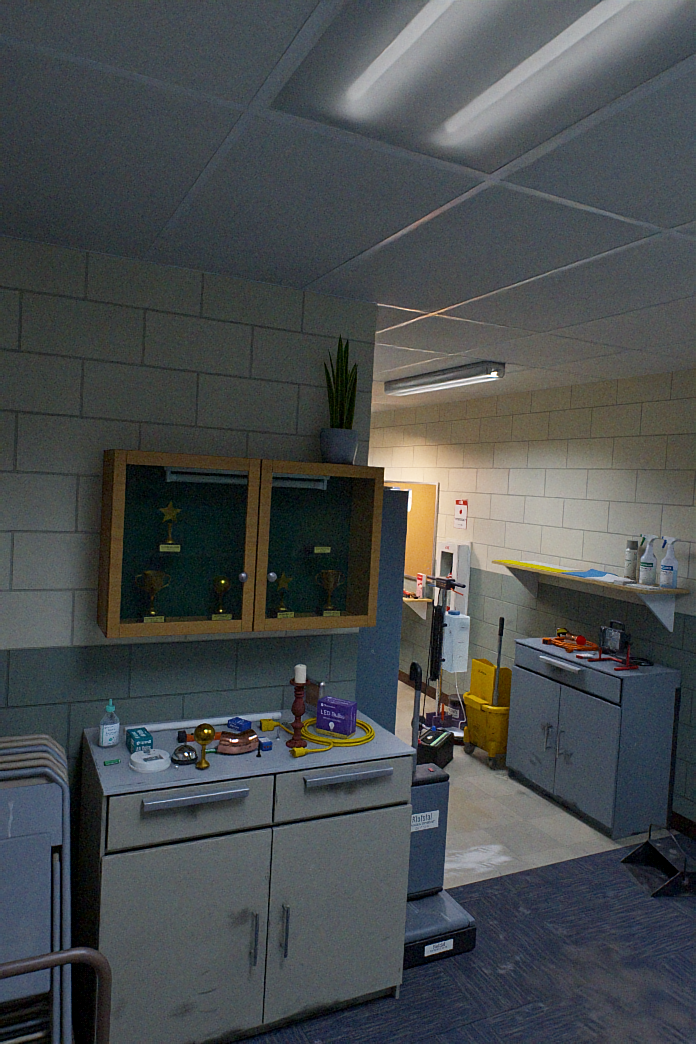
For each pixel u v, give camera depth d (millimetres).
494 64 1264
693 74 1262
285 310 2805
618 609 4451
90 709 2574
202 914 2222
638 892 3370
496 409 5613
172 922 2182
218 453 2722
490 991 2649
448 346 3795
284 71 1316
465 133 1515
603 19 1129
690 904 3294
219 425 2718
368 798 2460
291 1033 2396
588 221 1963
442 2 1110
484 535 5700
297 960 2376
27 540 2450
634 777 3909
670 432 4147
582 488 4758
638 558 4325
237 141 1608
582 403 4783
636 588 3924
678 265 2288
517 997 2625
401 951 2555
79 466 2509
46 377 2446
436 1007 2553
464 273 2497
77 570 2527
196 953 2222
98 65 1330
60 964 1304
